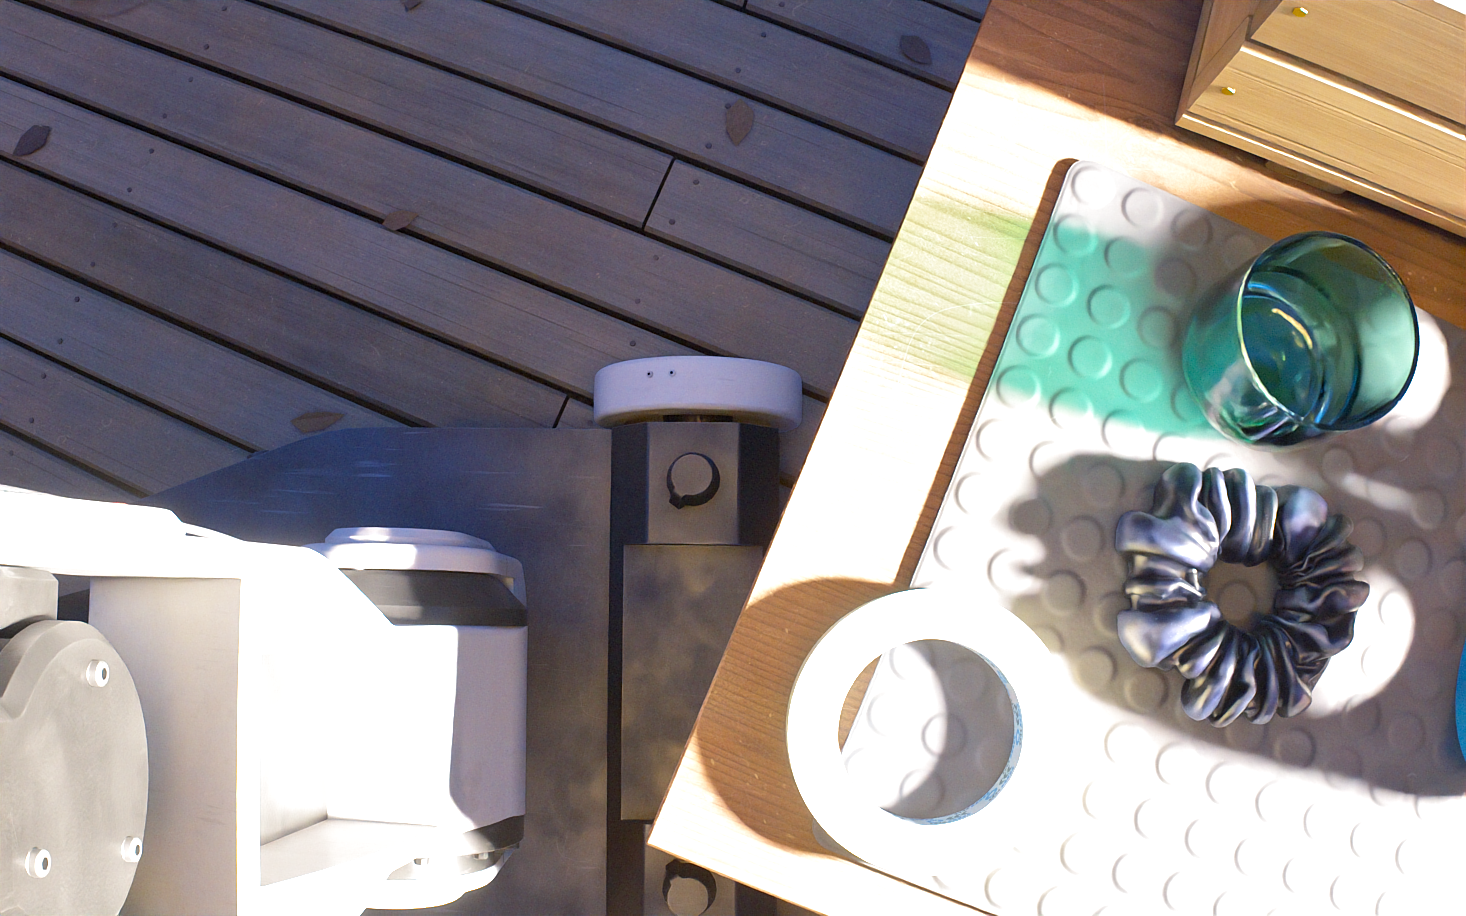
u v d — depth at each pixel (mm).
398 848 520
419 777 577
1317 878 520
